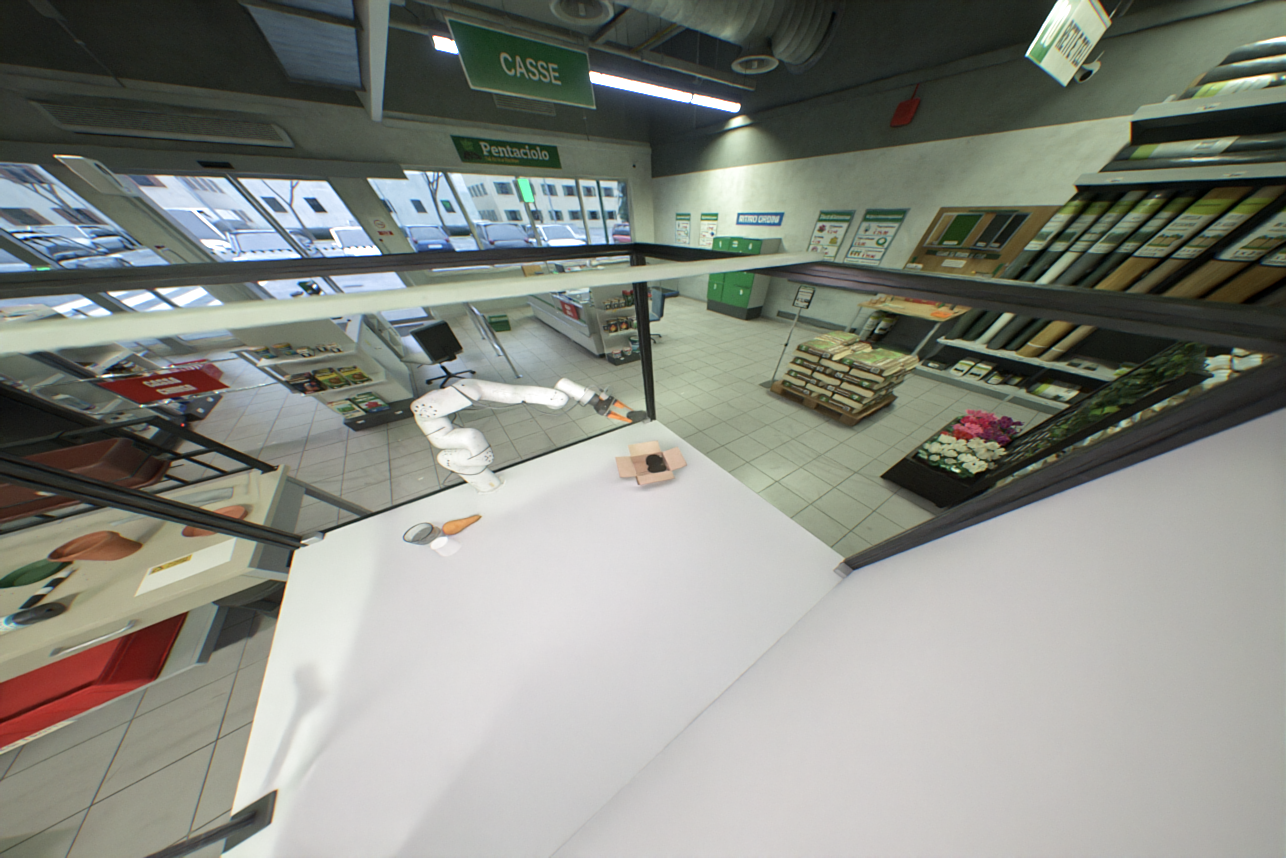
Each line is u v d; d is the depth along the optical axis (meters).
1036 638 0.235
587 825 0.540
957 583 0.402
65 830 0.949
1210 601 0.175
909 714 0.255
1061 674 0.196
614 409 2.994
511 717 0.673
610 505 1.162
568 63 2.027
